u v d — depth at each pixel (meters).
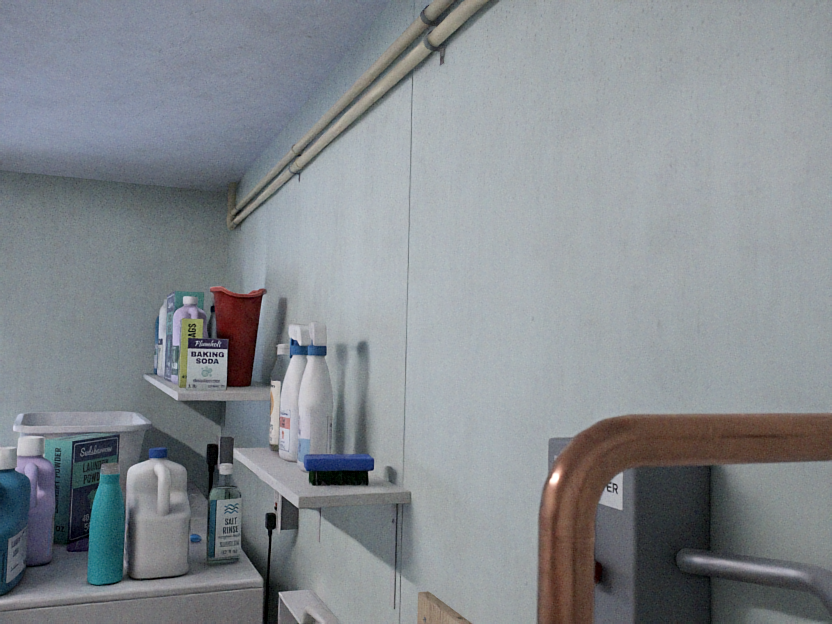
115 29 1.592
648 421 0.317
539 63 0.925
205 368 1.833
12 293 2.890
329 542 1.652
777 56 0.596
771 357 0.589
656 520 0.616
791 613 0.563
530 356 0.915
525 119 0.950
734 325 0.624
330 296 1.725
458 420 1.090
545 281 0.891
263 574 2.260
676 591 0.620
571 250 0.845
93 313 2.988
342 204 1.667
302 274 1.975
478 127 1.070
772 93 0.599
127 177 2.960
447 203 1.156
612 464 0.306
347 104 1.616
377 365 1.415
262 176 2.534
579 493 0.300
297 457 1.449
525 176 0.944
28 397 2.896
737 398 0.618
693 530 0.628
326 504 1.188
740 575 0.546
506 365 0.968
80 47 1.692
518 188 0.959
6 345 2.876
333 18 1.512
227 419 2.999
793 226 0.575
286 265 2.151
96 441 2.120
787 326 0.576
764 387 0.594
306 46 1.653
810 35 0.569
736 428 0.330
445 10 1.193
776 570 0.517
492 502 0.988
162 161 2.695
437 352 1.167
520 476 0.926
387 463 1.346
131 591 1.657
